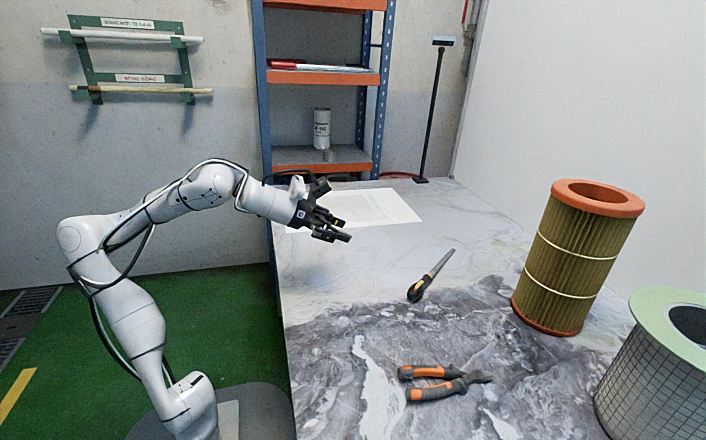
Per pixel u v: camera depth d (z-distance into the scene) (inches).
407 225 46.70
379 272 36.81
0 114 58.13
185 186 25.91
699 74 27.72
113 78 59.79
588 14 36.35
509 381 25.55
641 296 21.15
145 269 78.67
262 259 85.71
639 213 24.31
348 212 49.25
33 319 65.67
